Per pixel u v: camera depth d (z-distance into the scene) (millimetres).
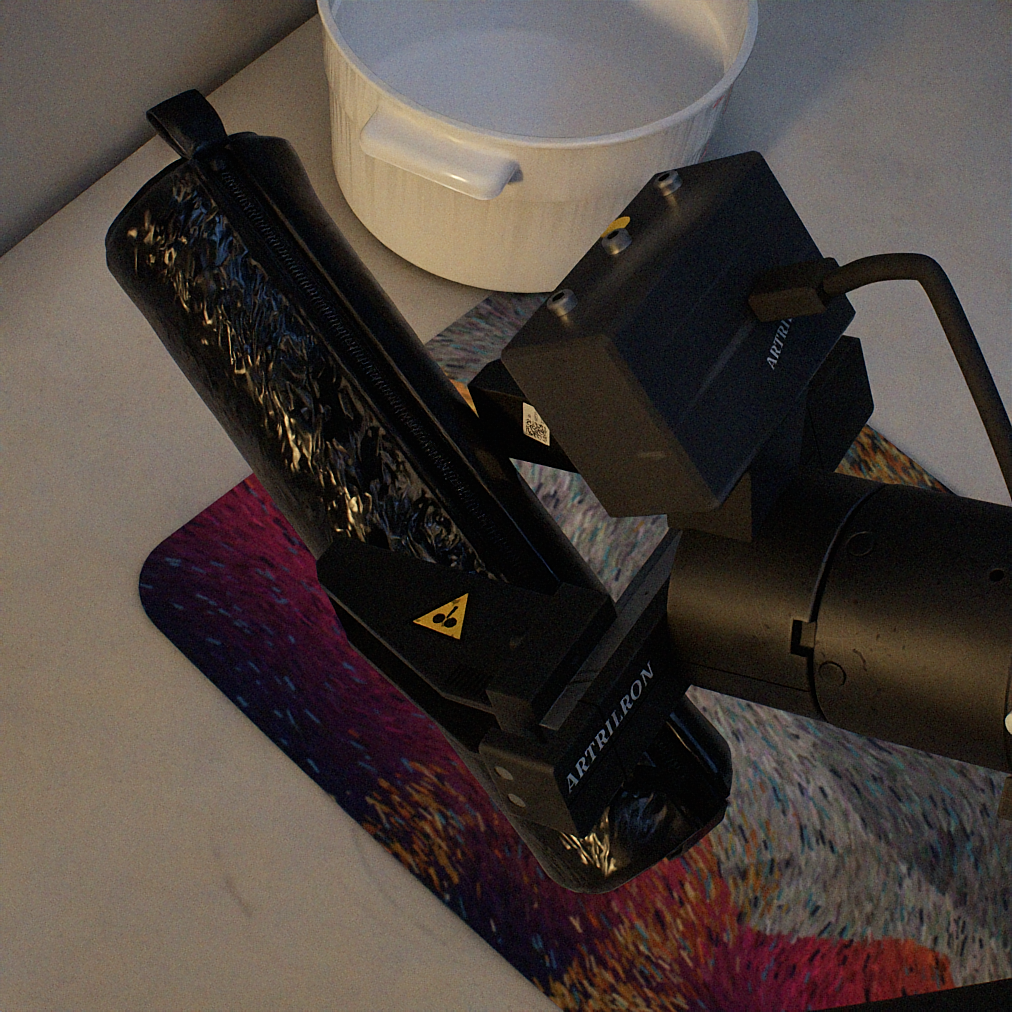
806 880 685
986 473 811
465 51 912
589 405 390
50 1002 615
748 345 403
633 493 402
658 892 674
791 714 726
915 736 414
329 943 646
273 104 878
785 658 424
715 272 399
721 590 431
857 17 972
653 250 397
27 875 642
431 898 662
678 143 776
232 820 669
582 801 421
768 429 404
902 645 406
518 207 776
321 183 854
